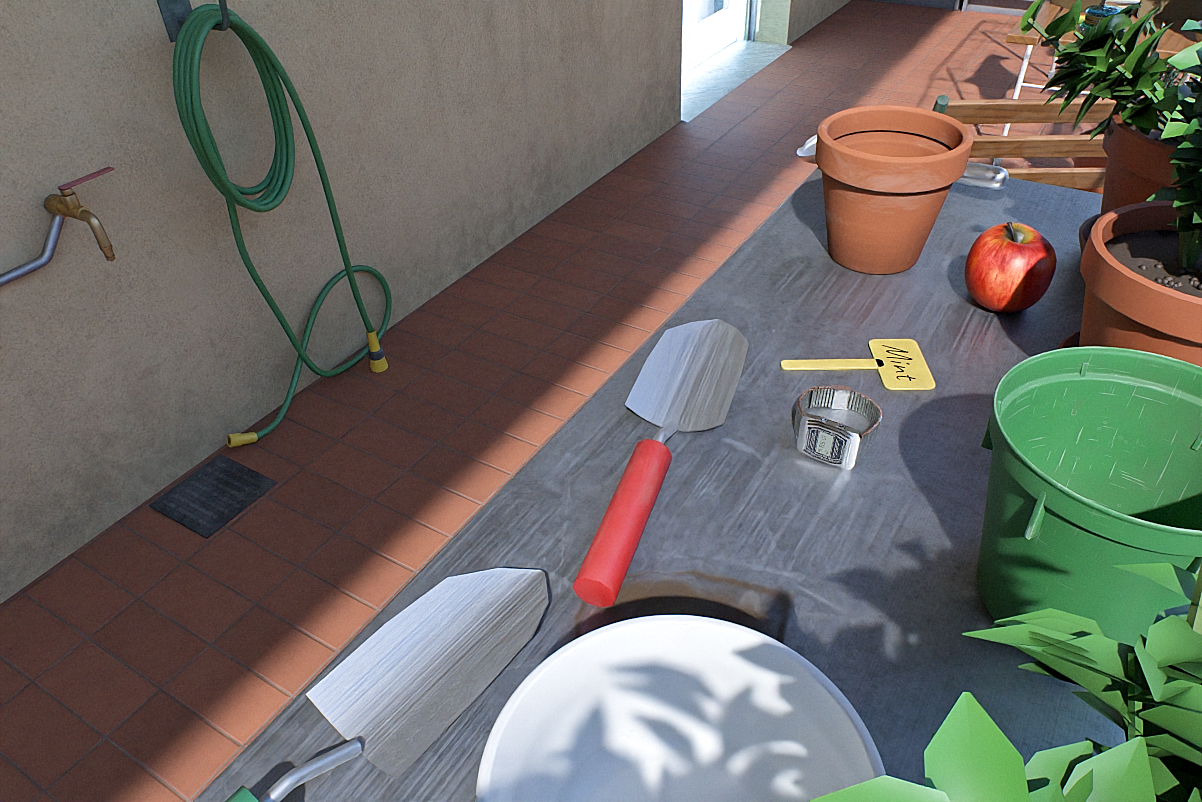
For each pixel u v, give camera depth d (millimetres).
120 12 1438
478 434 1896
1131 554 363
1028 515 393
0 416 1469
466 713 423
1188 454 437
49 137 1402
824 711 347
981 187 820
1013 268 645
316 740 415
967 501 523
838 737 340
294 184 1849
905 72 3670
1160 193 520
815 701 350
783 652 360
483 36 2219
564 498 538
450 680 432
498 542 511
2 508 1520
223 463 1847
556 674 361
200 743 1337
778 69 3760
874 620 458
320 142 1875
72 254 1491
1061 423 460
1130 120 653
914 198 677
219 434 1879
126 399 1662
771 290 723
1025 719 410
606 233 2617
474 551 506
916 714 414
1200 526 435
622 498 496
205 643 1485
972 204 833
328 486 1783
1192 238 518
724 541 505
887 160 654
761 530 511
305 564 1618
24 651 1485
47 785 1292
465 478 1787
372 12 1889
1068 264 738
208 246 1715
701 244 2541
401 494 1756
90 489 1654
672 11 3013
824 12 4318
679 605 469
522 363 2101
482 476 1790
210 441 1864
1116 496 472
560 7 2459
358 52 1890
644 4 2841
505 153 2445
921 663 436
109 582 1600
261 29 1671
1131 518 348
